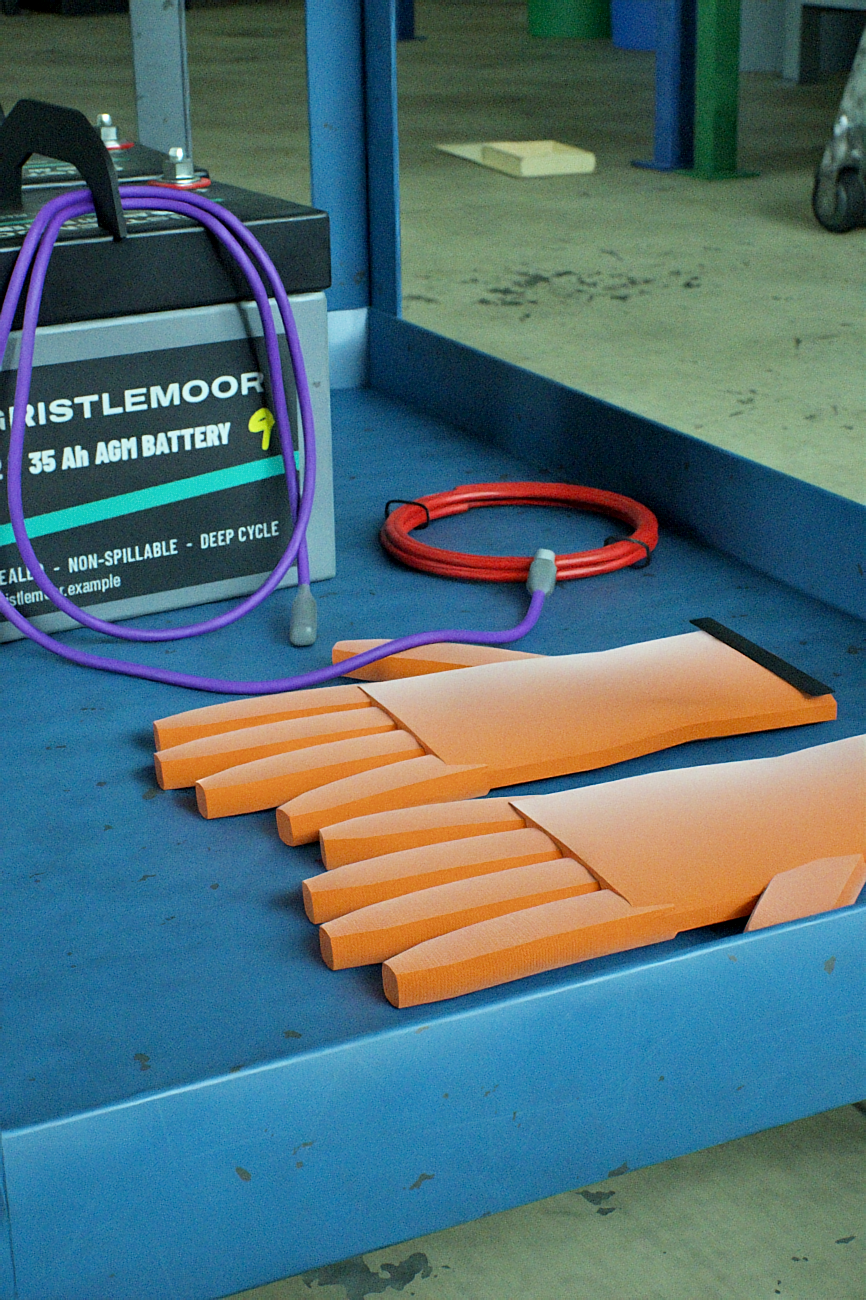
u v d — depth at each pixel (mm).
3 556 904
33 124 941
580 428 1120
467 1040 529
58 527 912
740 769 744
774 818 705
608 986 544
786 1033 576
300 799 732
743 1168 794
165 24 1541
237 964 652
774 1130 817
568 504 1081
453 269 2474
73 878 708
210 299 916
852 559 929
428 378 1270
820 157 3284
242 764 761
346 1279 737
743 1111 578
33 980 645
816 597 955
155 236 896
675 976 553
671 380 1950
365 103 1295
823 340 2094
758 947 562
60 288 881
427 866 680
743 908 664
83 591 927
